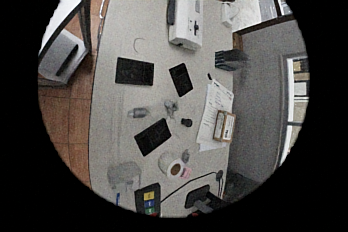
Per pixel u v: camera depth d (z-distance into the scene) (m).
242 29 1.914
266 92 1.514
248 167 1.529
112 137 0.321
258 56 1.653
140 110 0.347
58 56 0.709
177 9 0.410
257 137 1.520
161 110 0.415
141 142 0.346
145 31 0.396
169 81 0.440
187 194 0.457
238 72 1.893
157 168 0.392
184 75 0.465
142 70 0.368
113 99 0.330
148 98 0.390
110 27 0.333
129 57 0.362
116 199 0.299
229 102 0.641
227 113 0.547
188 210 0.460
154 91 0.404
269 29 1.541
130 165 0.325
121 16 0.352
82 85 0.988
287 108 1.295
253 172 1.452
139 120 0.369
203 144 0.509
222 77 0.631
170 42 0.440
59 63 0.713
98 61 0.313
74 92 0.948
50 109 0.826
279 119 1.333
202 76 0.543
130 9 0.369
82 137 0.955
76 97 0.955
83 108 0.981
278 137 1.301
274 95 1.425
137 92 0.371
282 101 1.312
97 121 0.303
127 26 0.362
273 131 1.367
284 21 1.363
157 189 0.362
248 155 1.570
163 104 0.421
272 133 1.372
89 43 0.830
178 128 0.452
